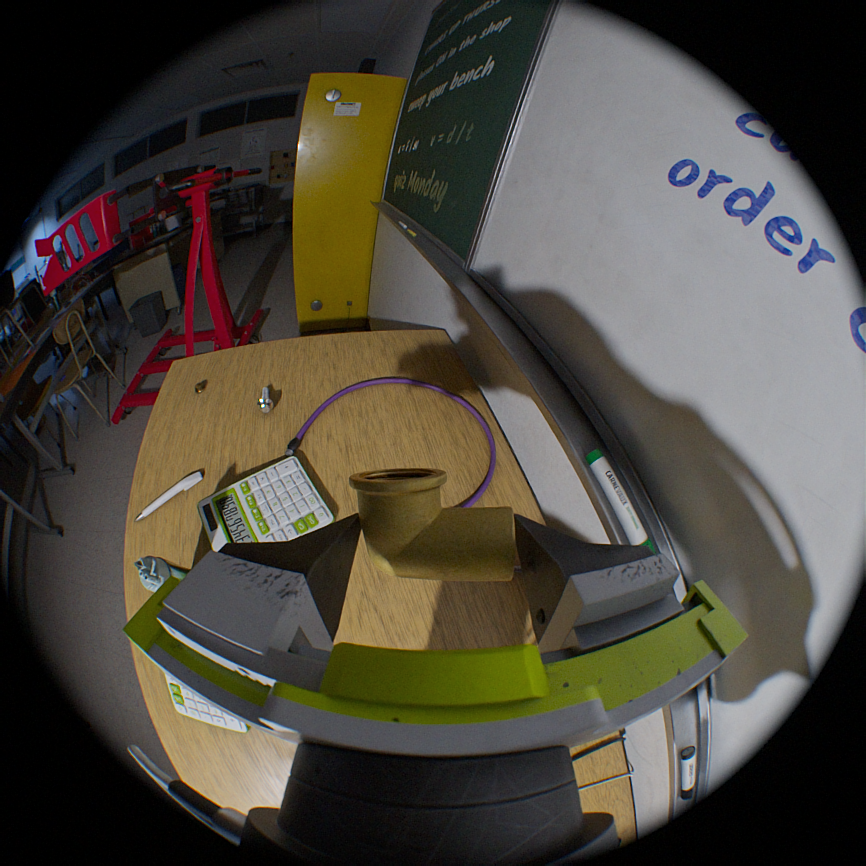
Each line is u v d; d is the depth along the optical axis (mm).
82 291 503
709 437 137
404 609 247
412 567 103
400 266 877
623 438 226
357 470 335
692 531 149
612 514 198
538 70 101
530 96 151
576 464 221
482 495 350
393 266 963
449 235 483
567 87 98
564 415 260
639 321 185
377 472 134
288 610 51
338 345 471
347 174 876
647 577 52
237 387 368
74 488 530
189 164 1470
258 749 93
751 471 98
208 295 871
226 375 377
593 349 245
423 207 577
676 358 158
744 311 85
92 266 808
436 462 367
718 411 127
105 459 733
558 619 61
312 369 423
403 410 409
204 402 336
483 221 358
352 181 918
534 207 259
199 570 53
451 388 459
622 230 166
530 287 314
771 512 75
